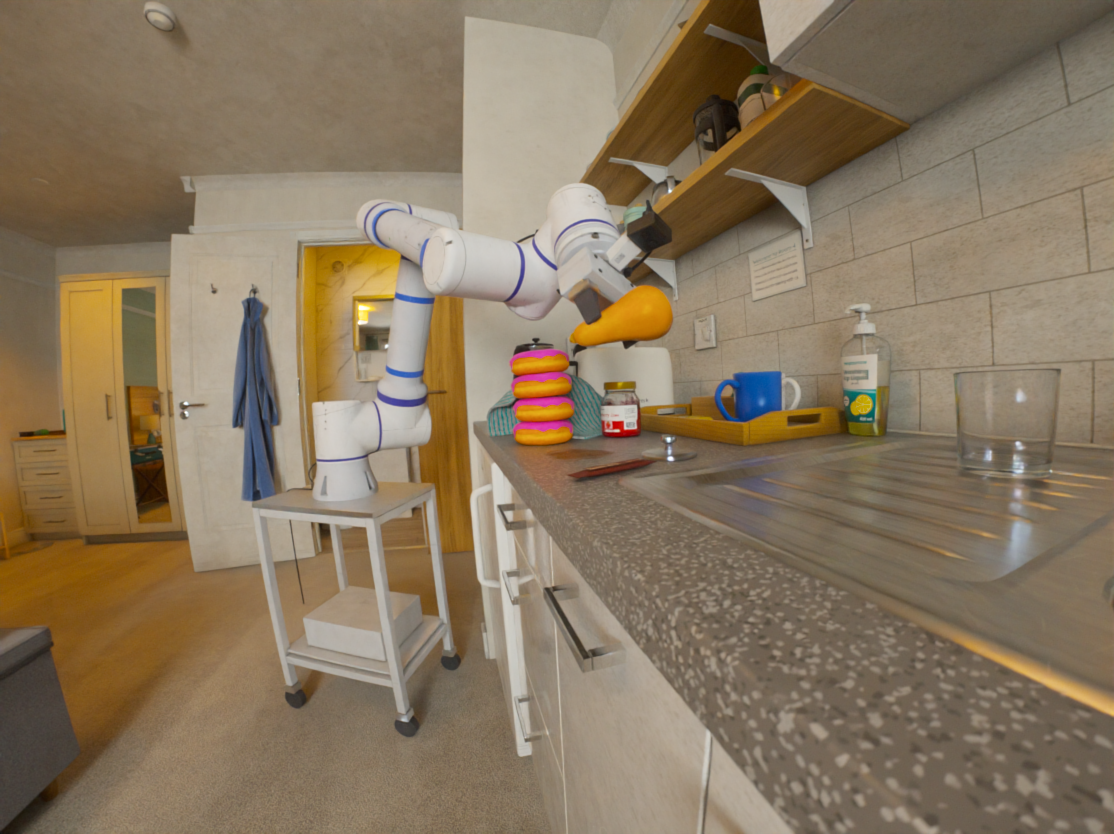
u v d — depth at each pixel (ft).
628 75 4.175
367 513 3.075
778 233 2.489
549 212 1.936
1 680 1.891
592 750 1.081
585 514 0.899
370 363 10.935
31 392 7.707
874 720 0.251
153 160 5.805
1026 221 1.184
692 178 2.264
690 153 3.367
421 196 8.035
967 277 1.419
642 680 0.736
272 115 5.365
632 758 0.786
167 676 3.626
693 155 3.328
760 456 1.458
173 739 2.821
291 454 7.289
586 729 1.134
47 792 2.066
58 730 2.187
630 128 3.126
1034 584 0.372
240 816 2.239
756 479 1.158
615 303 1.507
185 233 8.787
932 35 1.056
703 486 1.130
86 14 3.132
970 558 0.494
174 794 2.319
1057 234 1.098
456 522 7.924
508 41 4.270
